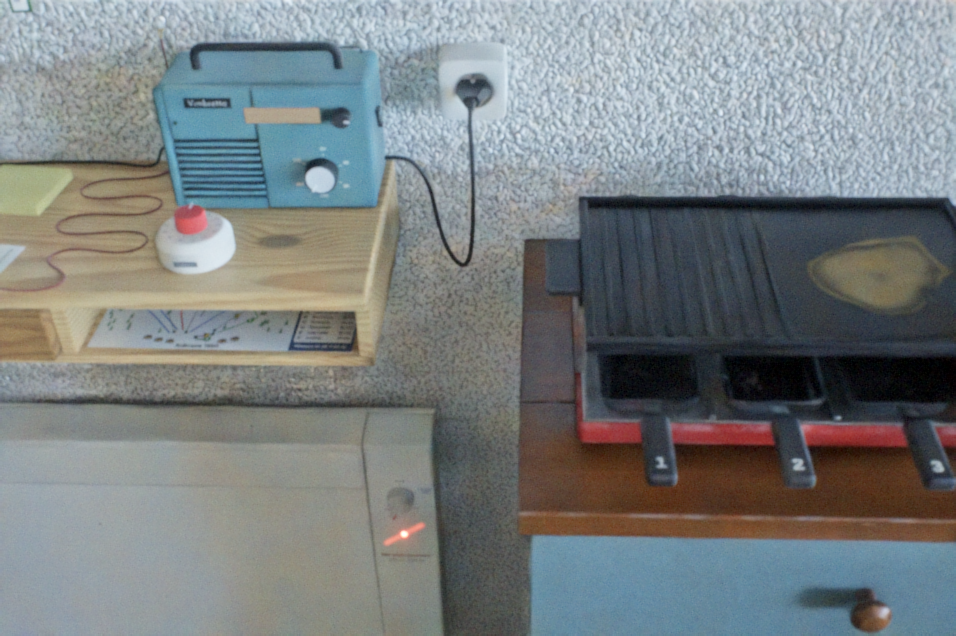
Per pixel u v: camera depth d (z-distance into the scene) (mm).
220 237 1032
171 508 1415
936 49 1094
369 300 1027
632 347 897
